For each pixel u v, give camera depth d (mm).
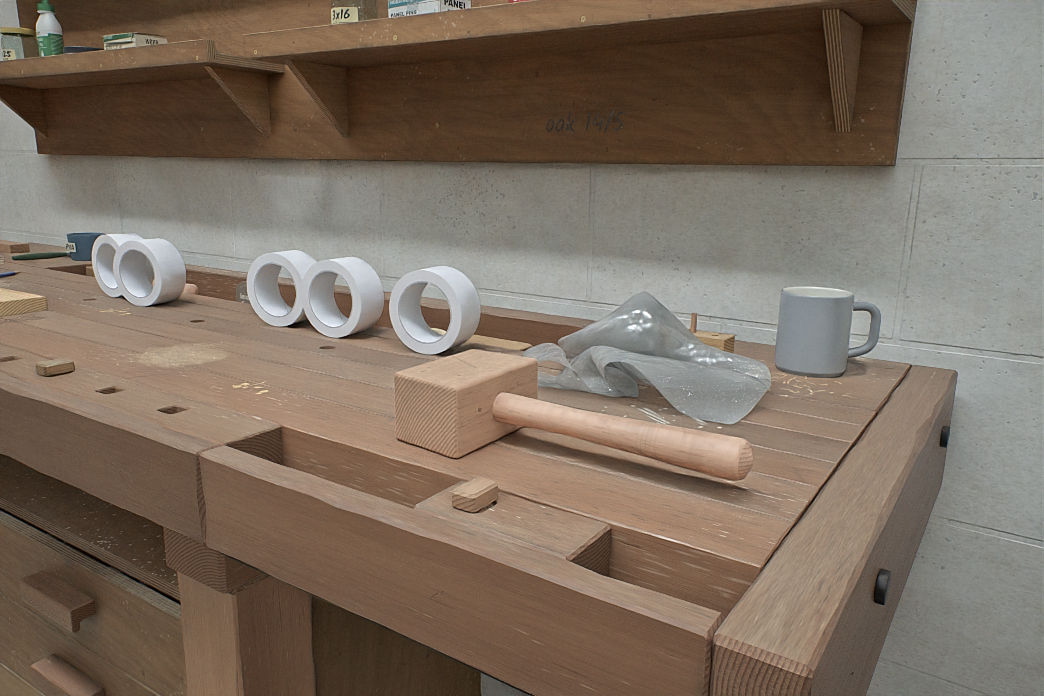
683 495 564
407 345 979
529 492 565
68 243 1793
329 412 740
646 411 758
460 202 1339
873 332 910
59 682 1005
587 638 442
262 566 611
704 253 1110
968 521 982
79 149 1948
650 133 1099
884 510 550
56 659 1050
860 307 903
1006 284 913
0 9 2072
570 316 1256
